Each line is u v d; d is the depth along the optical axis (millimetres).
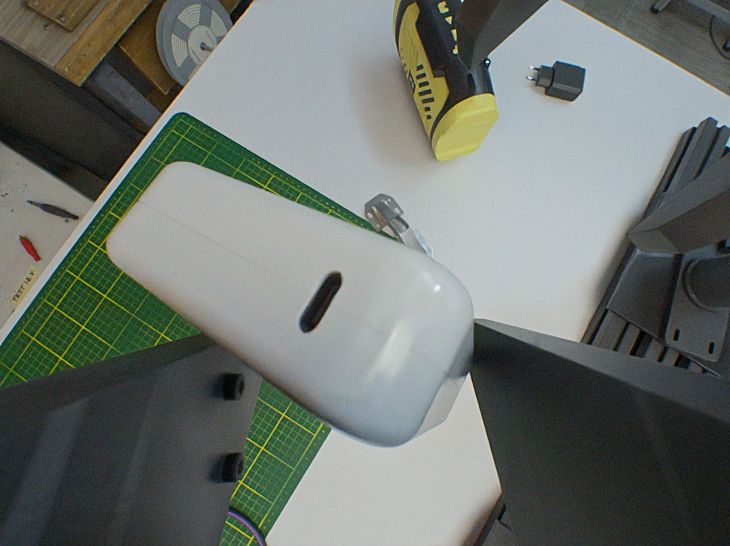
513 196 457
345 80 475
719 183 53
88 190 1106
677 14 1505
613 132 474
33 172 523
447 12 344
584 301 439
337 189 452
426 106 390
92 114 1116
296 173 454
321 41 483
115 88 561
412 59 389
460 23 62
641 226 63
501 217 452
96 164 1223
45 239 509
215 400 64
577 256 447
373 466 405
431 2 348
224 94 467
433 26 346
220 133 456
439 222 449
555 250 448
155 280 50
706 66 1471
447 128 361
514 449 68
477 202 454
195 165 61
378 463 405
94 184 1110
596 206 458
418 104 419
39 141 1016
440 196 454
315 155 458
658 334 389
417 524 397
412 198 453
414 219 449
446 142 397
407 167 459
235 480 67
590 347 59
